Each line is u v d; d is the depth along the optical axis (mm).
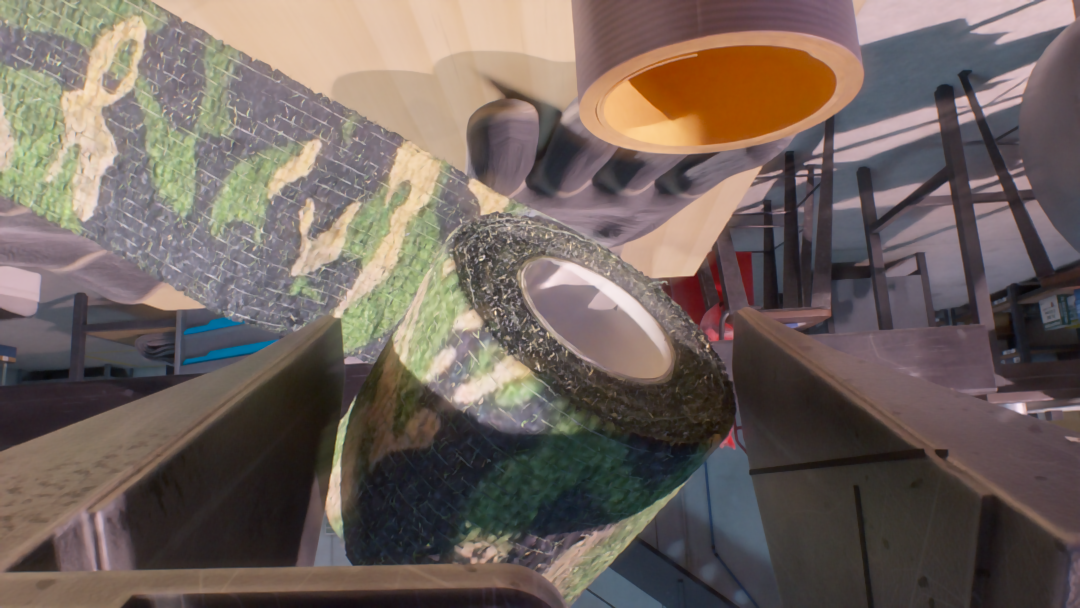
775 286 3212
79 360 4185
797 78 170
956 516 69
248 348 2173
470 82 249
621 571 5832
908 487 77
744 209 3452
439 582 53
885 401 86
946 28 2008
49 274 3860
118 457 74
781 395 110
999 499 64
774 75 175
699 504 6768
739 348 130
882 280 2898
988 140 2185
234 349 2201
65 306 4576
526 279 133
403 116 271
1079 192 374
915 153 2886
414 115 271
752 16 131
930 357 1009
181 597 52
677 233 438
